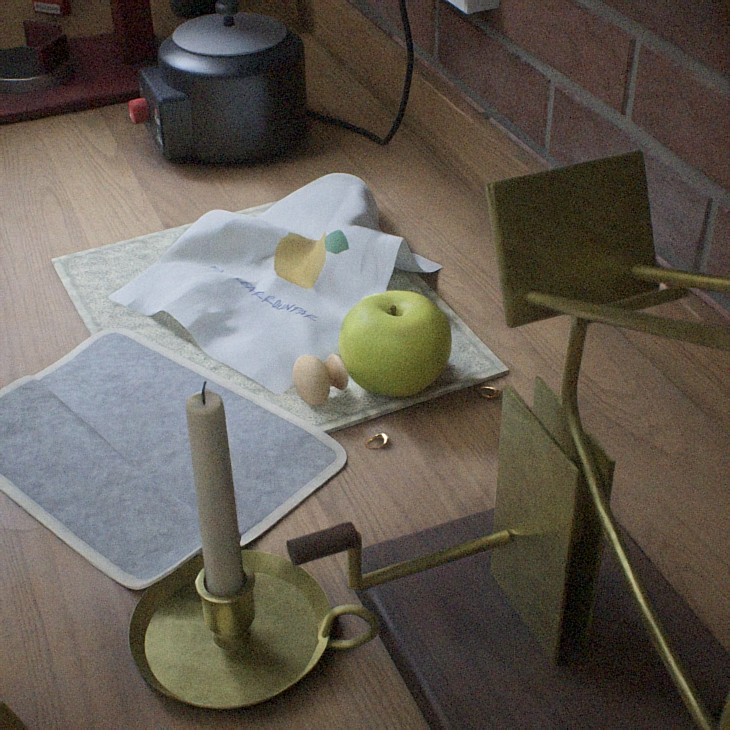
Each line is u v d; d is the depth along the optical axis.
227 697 0.664
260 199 1.140
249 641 0.696
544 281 0.533
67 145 1.245
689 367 0.865
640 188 0.542
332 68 1.395
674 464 0.819
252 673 0.677
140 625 0.702
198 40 1.154
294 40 1.181
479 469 0.819
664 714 0.624
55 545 0.769
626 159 0.538
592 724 0.620
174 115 1.157
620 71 0.891
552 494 0.600
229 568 0.654
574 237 0.535
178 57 1.150
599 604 0.686
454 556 0.654
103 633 0.709
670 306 0.869
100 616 0.720
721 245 0.825
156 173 1.189
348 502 0.796
